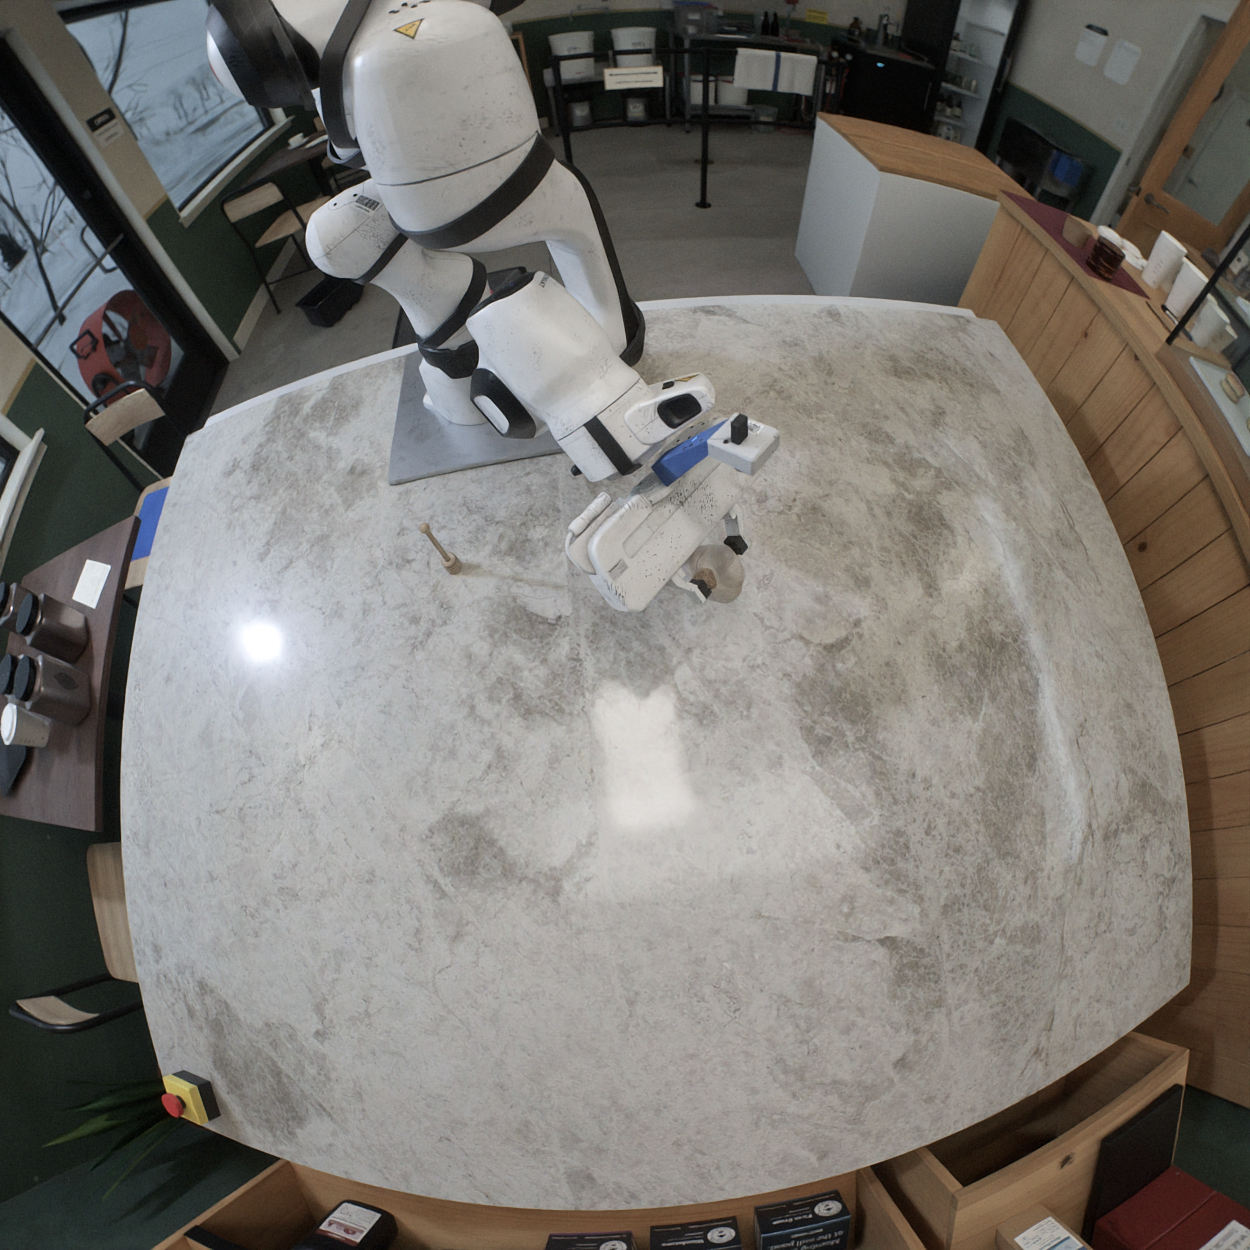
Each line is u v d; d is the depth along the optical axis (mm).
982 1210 298
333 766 591
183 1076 411
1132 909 443
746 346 769
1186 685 727
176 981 487
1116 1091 422
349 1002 492
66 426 1029
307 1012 485
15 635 780
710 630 620
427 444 726
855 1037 452
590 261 372
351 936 522
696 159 2459
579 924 522
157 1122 609
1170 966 392
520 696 608
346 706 615
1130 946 424
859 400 724
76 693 655
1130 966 412
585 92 2573
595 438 395
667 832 550
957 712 567
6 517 781
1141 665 557
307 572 683
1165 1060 331
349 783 584
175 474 791
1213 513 592
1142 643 568
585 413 387
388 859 552
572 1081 458
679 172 2379
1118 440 842
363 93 153
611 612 634
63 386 973
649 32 1932
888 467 682
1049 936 458
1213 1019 427
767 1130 418
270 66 123
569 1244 510
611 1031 478
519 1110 444
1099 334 783
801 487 676
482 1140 427
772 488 677
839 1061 443
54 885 815
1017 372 747
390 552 682
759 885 524
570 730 592
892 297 1587
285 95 151
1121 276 738
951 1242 283
